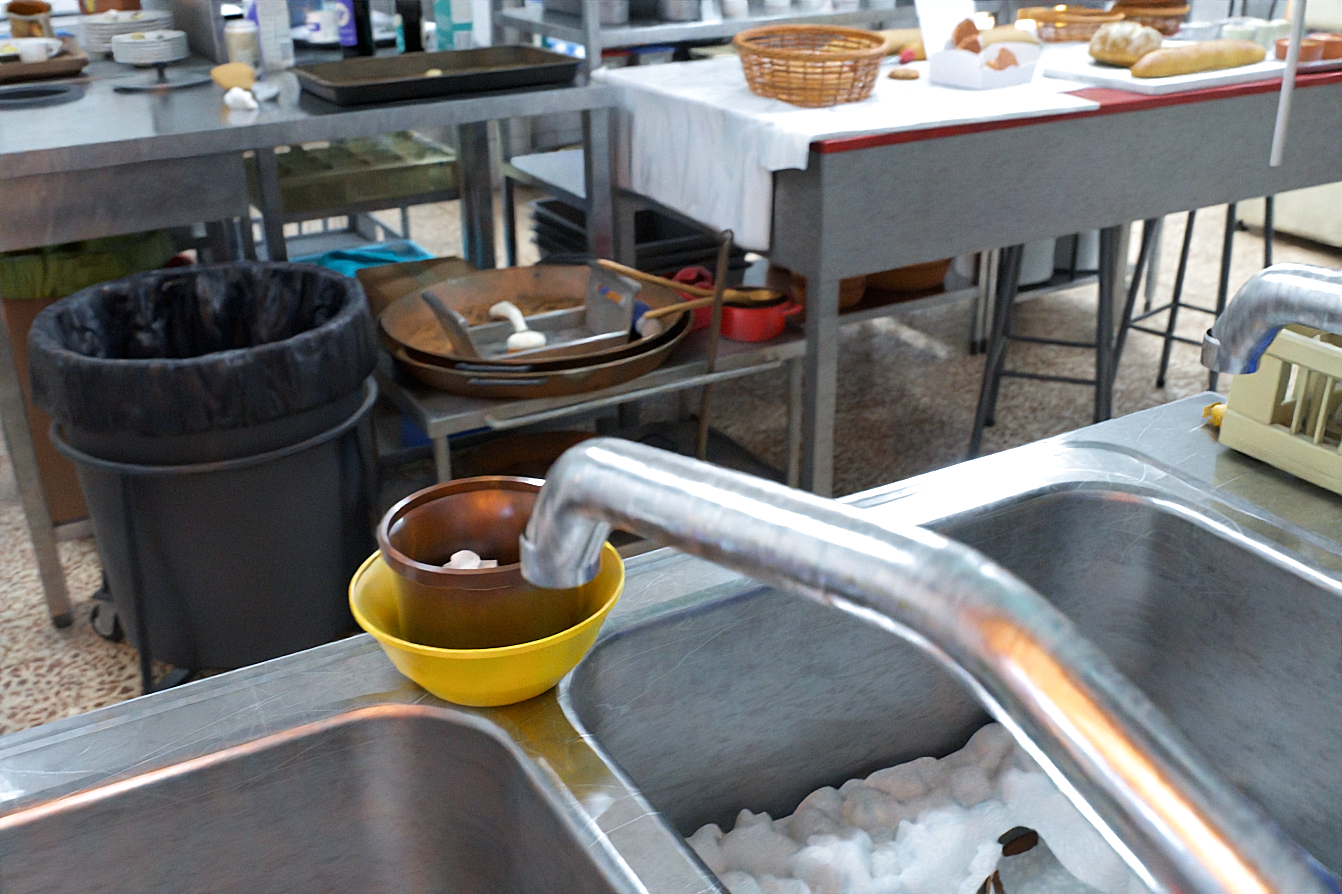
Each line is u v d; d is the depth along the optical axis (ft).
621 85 8.733
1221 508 3.144
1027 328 12.687
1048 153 7.825
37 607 8.242
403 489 8.566
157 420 6.081
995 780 3.189
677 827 2.981
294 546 6.704
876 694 3.164
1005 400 11.071
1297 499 3.151
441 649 2.290
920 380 11.505
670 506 1.212
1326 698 2.903
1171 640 3.269
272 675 2.552
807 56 7.564
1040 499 3.241
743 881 2.826
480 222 10.716
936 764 3.287
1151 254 12.785
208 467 6.246
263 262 7.460
